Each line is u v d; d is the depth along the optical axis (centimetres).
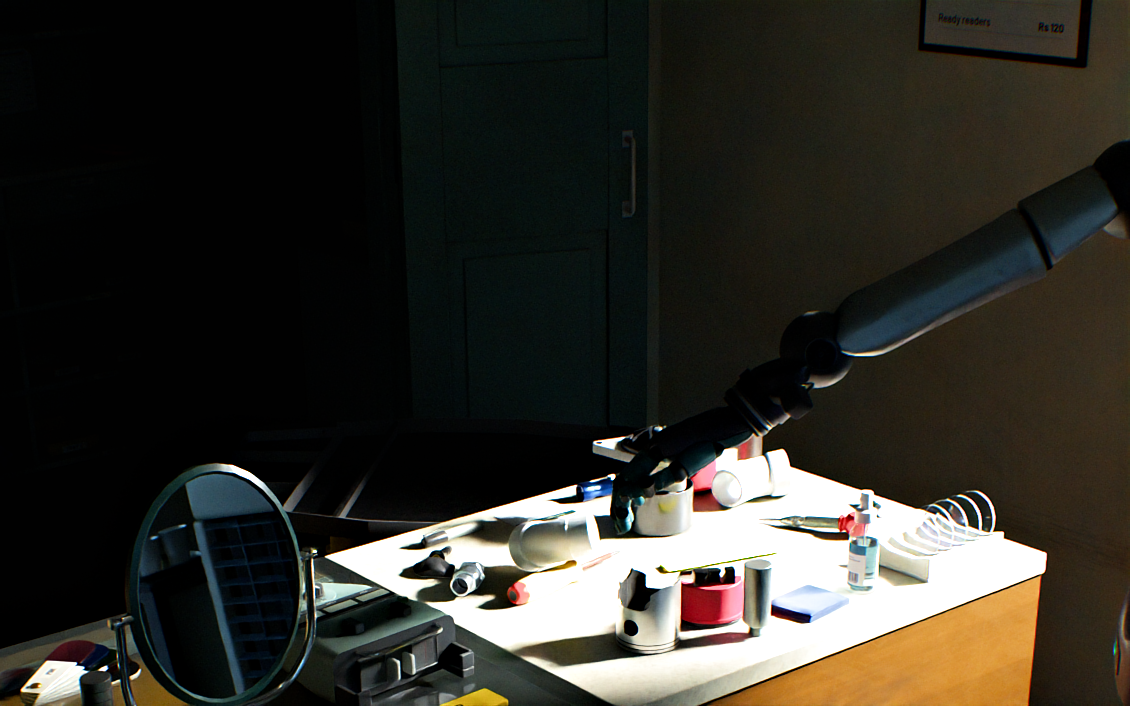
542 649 197.3
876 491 382.5
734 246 396.6
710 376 413.8
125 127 974.5
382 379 390.3
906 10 343.0
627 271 383.1
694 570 199.8
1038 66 323.3
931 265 184.3
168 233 513.9
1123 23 307.5
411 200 366.7
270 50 962.2
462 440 321.3
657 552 222.0
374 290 383.7
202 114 1007.2
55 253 532.6
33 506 516.8
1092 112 317.1
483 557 222.1
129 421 547.9
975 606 213.5
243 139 1007.8
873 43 351.4
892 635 205.7
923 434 368.1
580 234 378.7
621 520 192.2
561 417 392.7
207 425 552.9
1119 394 328.4
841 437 386.4
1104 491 336.6
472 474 304.6
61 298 502.9
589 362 389.4
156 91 932.8
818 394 388.4
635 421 396.7
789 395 180.3
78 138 525.7
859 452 383.4
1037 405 343.6
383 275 379.5
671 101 400.1
